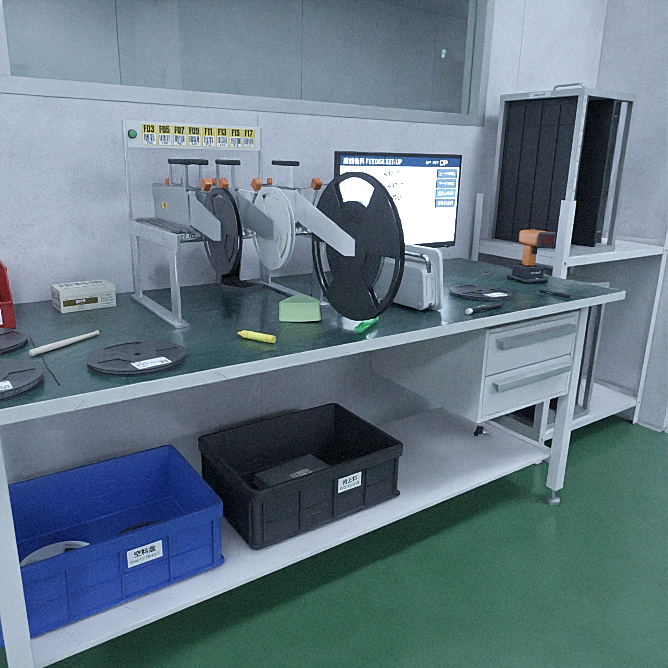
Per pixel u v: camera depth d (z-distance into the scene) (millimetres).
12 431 1583
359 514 1631
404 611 1531
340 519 1607
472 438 2093
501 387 1656
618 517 1960
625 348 2687
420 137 2134
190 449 1904
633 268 2605
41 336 1236
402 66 4246
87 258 1586
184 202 1348
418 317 1457
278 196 1240
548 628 1486
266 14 3589
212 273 1801
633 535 1867
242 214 1382
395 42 4163
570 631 1479
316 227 1419
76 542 1428
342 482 1576
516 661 1386
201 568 1379
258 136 1677
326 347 1211
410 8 4166
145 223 1463
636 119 2505
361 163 1761
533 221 2201
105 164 1555
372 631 1464
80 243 1567
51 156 1479
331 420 1944
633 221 2576
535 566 1713
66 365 1073
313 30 3789
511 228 2288
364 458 1590
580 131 1986
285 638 1436
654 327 2565
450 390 1747
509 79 2317
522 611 1541
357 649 1409
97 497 1547
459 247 2383
